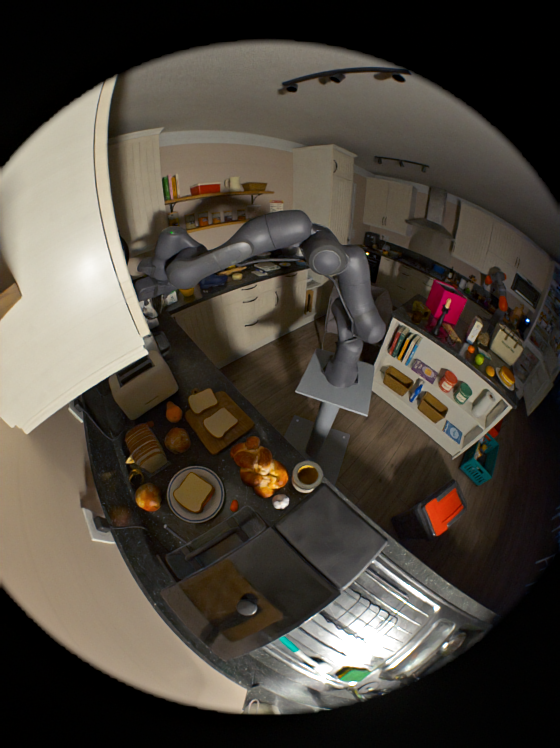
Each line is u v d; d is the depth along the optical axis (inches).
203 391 34.22
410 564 14.92
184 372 39.10
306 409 75.59
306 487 20.87
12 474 5.02
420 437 64.13
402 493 51.17
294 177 70.30
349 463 60.53
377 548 9.27
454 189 49.66
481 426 42.42
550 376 35.43
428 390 63.60
